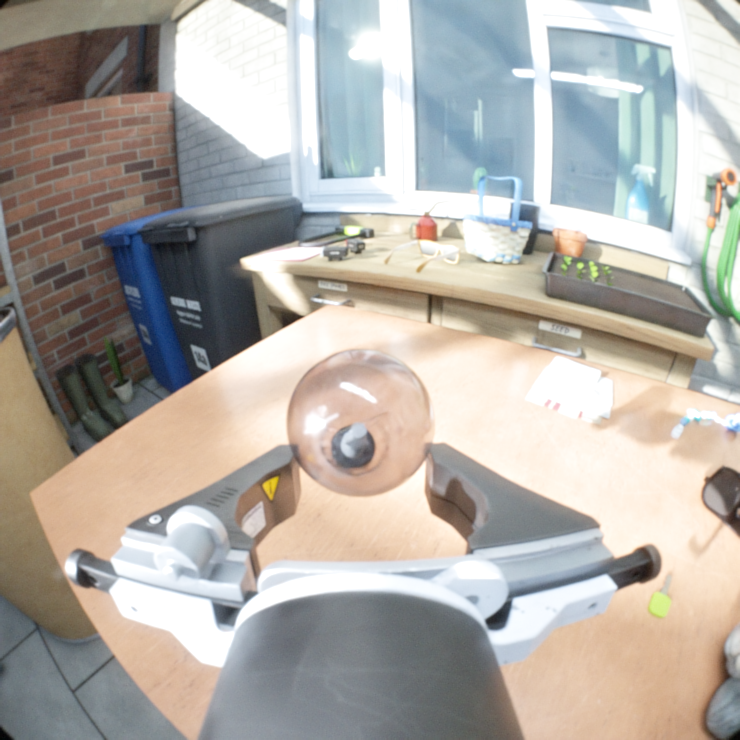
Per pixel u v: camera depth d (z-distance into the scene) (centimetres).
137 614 6.5
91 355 153.7
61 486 33.8
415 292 80.9
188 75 143.9
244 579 7.6
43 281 129.5
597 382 51.4
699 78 47.9
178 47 136.2
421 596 5.4
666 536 26.2
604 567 7.4
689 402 45.3
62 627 56.9
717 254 72.8
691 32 39.2
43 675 44.8
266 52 117.9
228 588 7.2
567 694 15.9
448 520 13.6
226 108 143.9
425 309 81.6
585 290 61.0
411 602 5.1
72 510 30.9
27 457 54.1
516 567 7.7
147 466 38.9
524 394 50.8
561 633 20.8
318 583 5.5
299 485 15.7
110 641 18.8
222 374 58.4
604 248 94.7
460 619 5.1
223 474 38.6
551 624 6.3
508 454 40.3
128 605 6.5
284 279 100.2
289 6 101.3
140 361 199.2
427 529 32.1
